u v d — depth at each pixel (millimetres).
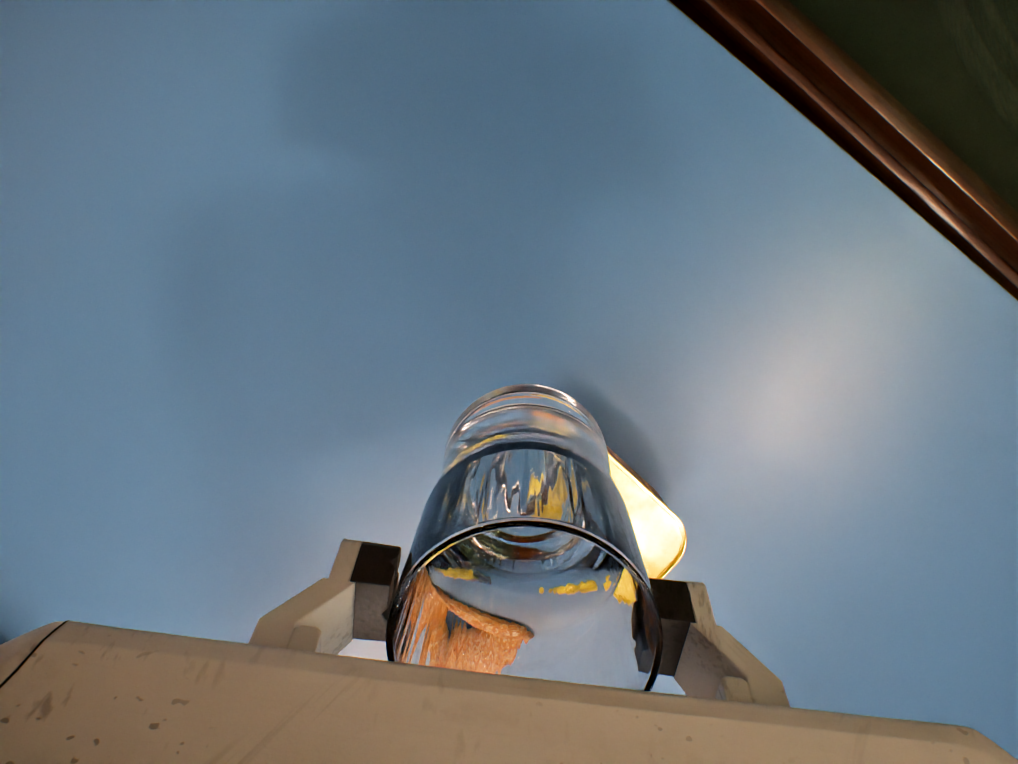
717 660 185
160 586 593
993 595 584
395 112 566
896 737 157
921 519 581
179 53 565
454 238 572
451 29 561
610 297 573
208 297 577
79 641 151
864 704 591
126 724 137
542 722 150
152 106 568
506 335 576
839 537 582
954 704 590
